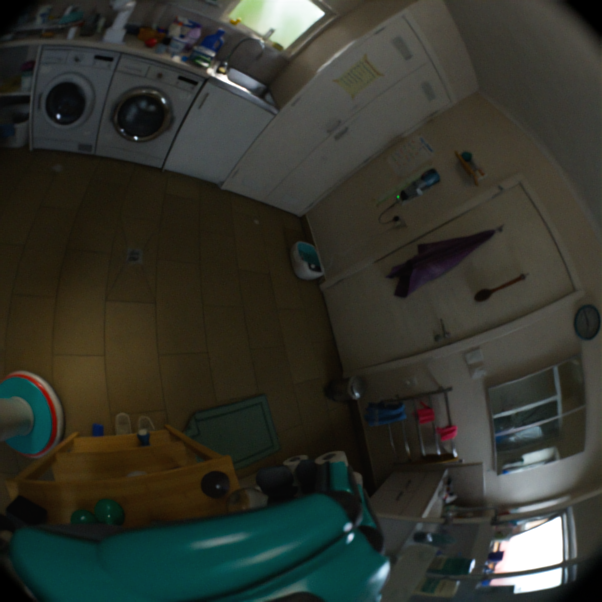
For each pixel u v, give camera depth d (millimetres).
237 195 1958
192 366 1170
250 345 1489
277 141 1504
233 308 1509
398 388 1601
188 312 1276
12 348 474
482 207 1175
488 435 1024
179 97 948
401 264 1559
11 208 533
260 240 1940
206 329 1318
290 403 1513
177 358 1128
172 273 1286
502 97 769
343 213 2090
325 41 943
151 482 285
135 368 945
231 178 1755
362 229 1931
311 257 2273
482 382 1139
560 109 323
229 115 1184
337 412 1776
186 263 1378
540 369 840
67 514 128
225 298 1494
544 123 540
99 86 593
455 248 1276
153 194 1348
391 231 1723
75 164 913
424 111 1292
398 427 1550
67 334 736
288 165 1770
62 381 643
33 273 646
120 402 823
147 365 997
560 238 750
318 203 2338
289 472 57
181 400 1048
